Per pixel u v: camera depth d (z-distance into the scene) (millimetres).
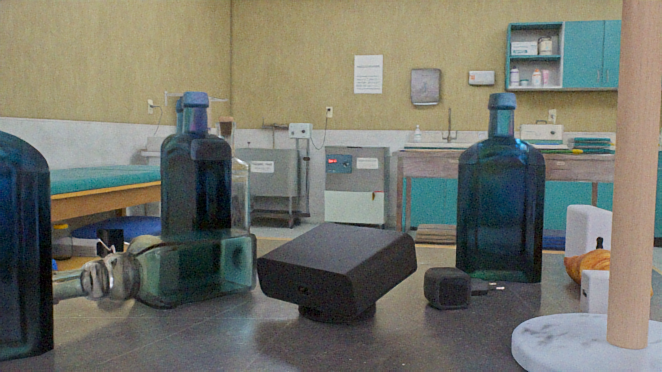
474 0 6096
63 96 3921
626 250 435
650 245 434
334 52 6438
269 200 6703
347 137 6465
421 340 505
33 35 3634
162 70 5191
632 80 427
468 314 582
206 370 434
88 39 4163
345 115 6461
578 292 673
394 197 6404
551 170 3376
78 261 3211
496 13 6060
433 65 6228
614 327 444
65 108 3944
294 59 6536
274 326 537
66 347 477
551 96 6005
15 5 3482
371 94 6386
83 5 4098
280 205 6680
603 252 693
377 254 535
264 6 6565
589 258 689
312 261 541
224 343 491
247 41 6635
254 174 6190
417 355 469
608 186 5375
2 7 3385
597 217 751
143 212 4933
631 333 437
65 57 3930
